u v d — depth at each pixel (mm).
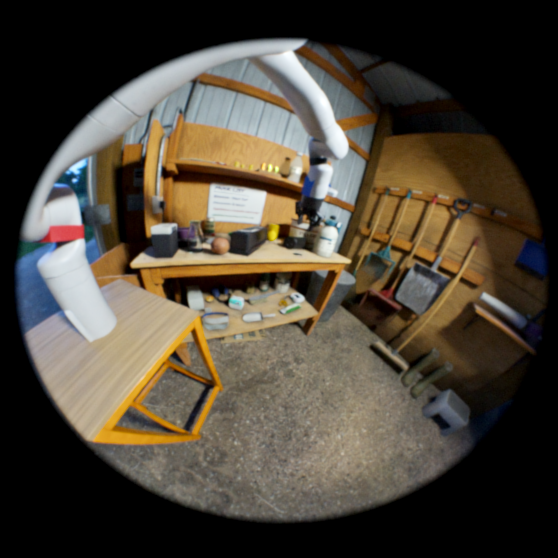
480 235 527
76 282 117
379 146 1011
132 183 518
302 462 373
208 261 481
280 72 74
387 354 1056
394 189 1037
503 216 330
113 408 88
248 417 584
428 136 567
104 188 390
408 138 726
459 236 674
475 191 464
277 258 622
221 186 734
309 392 793
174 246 442
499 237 401
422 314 929
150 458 210
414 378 892
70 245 101
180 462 255
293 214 1084
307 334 1278
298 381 864
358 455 389
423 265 885
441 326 837
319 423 595
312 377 907
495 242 435
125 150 374
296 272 1354
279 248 790
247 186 809
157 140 292
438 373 682
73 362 97
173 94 296
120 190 539
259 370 898
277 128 738
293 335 1277
